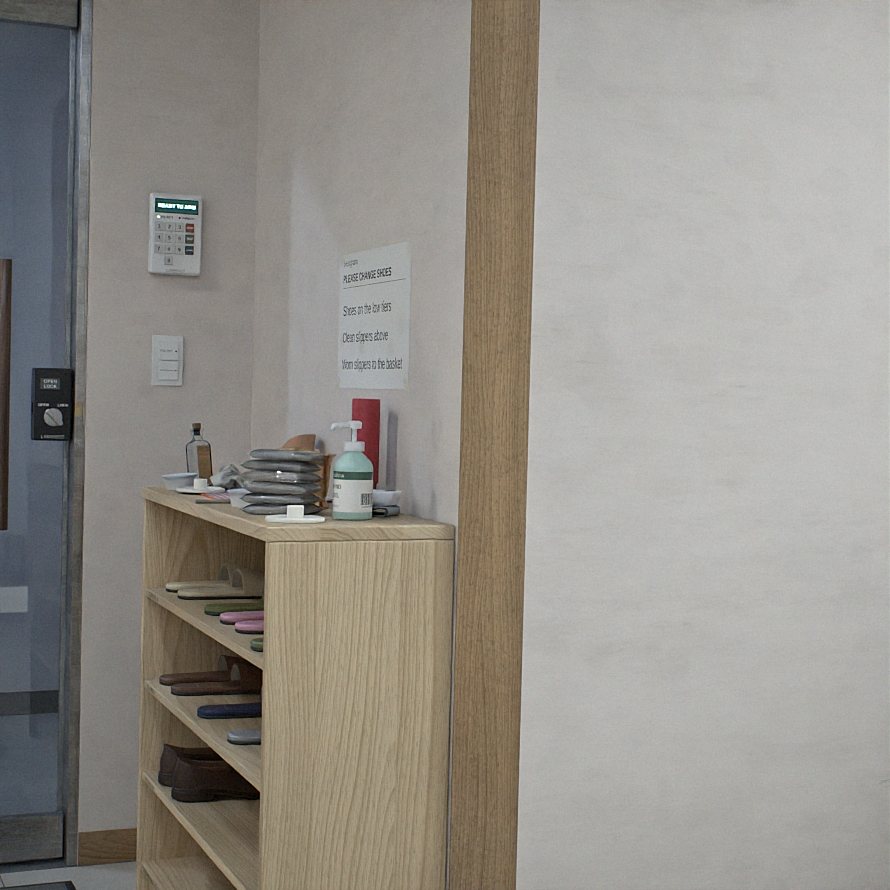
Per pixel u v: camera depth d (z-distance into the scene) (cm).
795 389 284.0
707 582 278.5
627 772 273.7
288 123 352.8
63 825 371.3
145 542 336.9
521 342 262.0
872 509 291.7
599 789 271.7
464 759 261.0
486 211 258.6
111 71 362.6
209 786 314.5
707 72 274.2
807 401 285.2
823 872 290.8
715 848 281.4
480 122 257.5
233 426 377.2
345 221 315.1
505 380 261.1
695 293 275.1
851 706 291.7
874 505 291.9
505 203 259.8
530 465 264.0
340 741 253.9
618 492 270.7
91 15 360.7
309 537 250.4
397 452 286.4
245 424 378.3
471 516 259.7
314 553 250.9
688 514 276.4
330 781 253.5
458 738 260.4
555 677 267.5
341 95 318.4
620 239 268.9
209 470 337.1
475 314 258.5
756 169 278.9
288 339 350.9
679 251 273.5
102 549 366.2
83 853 366.7
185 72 369.3
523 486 263.2
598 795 271.6
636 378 271.2
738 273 278.4
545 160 262.8
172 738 340.9
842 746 291.3
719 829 281.5
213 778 314.6
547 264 263.7
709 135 274.9
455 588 260.5
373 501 273.0
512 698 264.0
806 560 286.5
